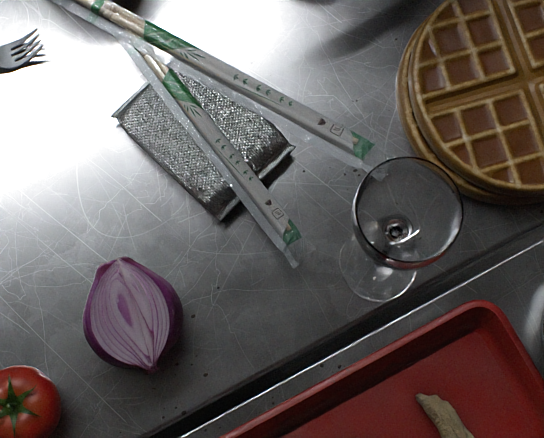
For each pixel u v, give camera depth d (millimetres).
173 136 716
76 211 723
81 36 757
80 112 742
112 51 754
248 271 712
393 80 749
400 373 692
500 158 695
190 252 715
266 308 705
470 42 715
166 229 719
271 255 715
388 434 681
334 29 760
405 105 724
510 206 725
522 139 699
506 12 725
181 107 718
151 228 720
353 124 740
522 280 711
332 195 726
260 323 702
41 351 697
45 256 714
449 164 700
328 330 701
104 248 716
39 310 704
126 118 720
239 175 704
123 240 717
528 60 714
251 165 712
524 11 724
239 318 703
